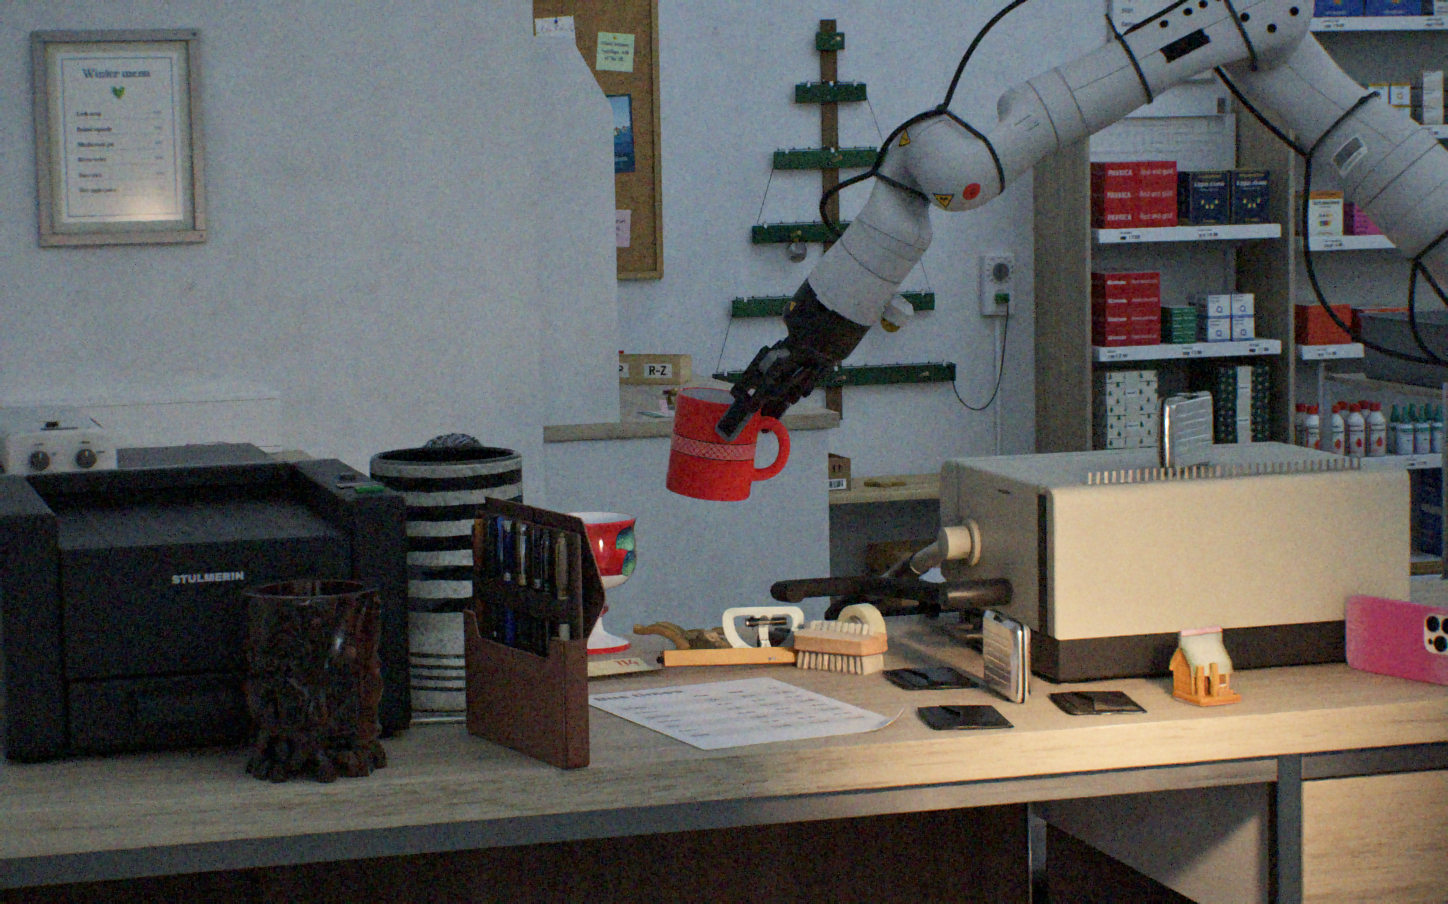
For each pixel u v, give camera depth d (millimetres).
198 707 2913
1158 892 3750
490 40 6013
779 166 8991
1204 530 3228
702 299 8993
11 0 5763
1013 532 3286
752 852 3604
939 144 2965
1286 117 3046
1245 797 3207
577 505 6354
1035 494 3225
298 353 5968
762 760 2918
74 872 2766
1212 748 3043
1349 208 9157
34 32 5763
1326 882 3107
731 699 3169
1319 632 3280
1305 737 3070
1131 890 3740
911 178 3024
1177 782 3052
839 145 9038
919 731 3001
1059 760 3000
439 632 3125
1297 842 3092
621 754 2921
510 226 6058
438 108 5998
